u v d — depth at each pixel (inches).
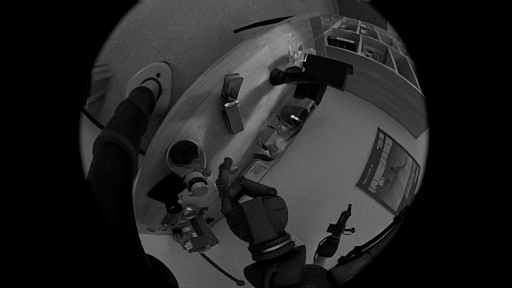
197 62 33.73
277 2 33.05
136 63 17.89
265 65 12.74
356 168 19.95
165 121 8.78
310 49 11.42
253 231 1.99
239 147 17.22
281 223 2.79
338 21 30.30
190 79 35.54
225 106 11.03
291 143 31.42
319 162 25.59
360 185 17.29
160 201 10.50
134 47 13.95
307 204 22.02
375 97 20.35
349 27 29.69
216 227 27.33
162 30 17.80
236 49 9.49
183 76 33.10
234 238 23.69
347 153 22.84
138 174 8.07
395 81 10.19
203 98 10.06
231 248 21.95
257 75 12.82
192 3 16.93
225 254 20.95
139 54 16.99
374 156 17.92
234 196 4.06
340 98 30.08
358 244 8.89
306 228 18.87
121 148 3.66
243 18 32.44
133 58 15.99
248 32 38.26
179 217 13.67
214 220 25.69
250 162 21.54
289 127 15.10
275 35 10.95
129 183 3.25
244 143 17.55
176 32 21.76
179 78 32.44
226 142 14.95
